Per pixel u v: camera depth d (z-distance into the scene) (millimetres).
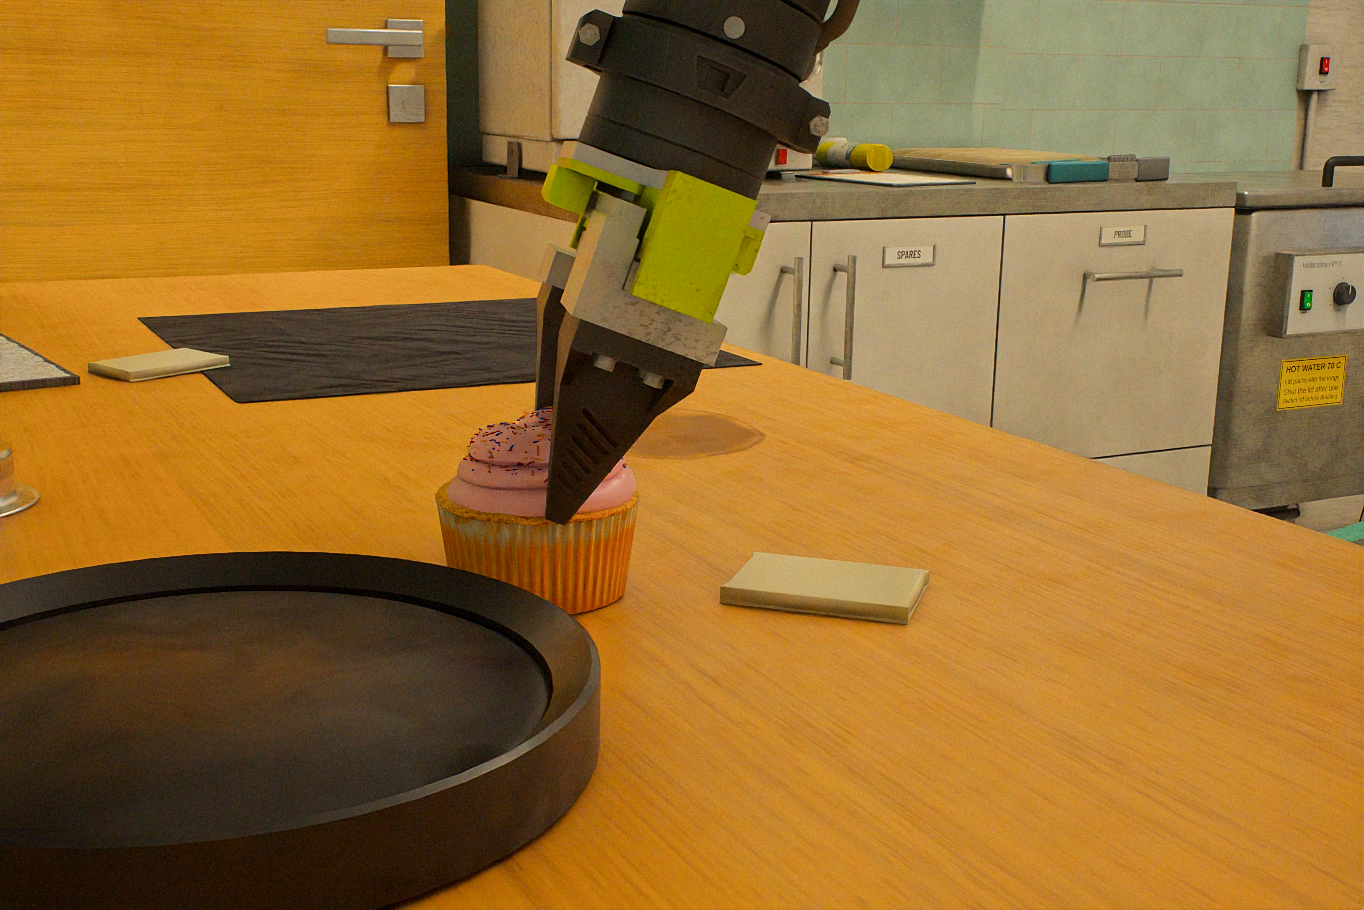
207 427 725
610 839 346
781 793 369
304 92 2285
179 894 296
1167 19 3137
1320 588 524
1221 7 3190
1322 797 373
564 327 453
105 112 2174
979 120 2990
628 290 423
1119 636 476
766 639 468
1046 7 3004
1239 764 389
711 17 456
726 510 604
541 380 527
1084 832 353
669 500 616
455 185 2488
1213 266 2534
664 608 493
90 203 2189
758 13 457
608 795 366
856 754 391
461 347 933
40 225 2167
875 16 2845
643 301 427
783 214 2169
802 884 328
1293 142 3361
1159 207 2460
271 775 336
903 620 483
